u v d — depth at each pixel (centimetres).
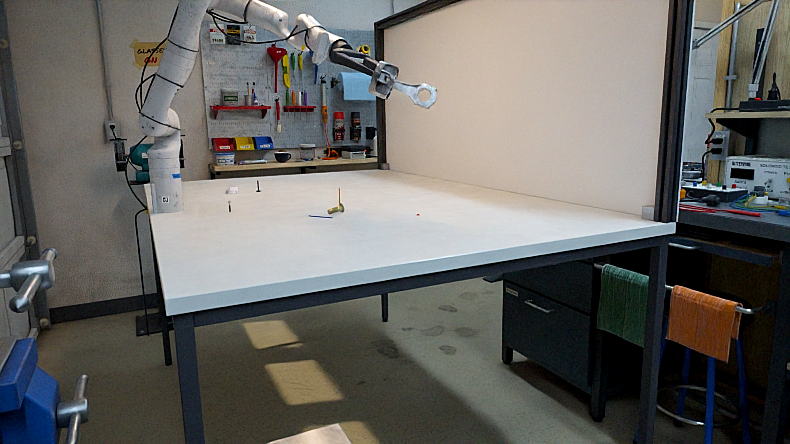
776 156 185.9
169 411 221.8
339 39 153.3
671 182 136.7
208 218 157.5
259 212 166.3
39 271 25.9
